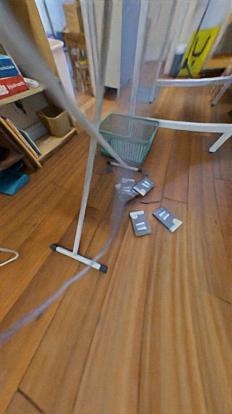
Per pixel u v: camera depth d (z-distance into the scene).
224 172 1.023
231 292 0.578
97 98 0.391
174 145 1.273
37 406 0.444
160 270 0.608
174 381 0.457
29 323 0.519
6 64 0.750
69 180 0.974
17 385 0.460
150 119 1.065
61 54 1.237
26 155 0.975
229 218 0.782
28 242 0.688
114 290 0.562
